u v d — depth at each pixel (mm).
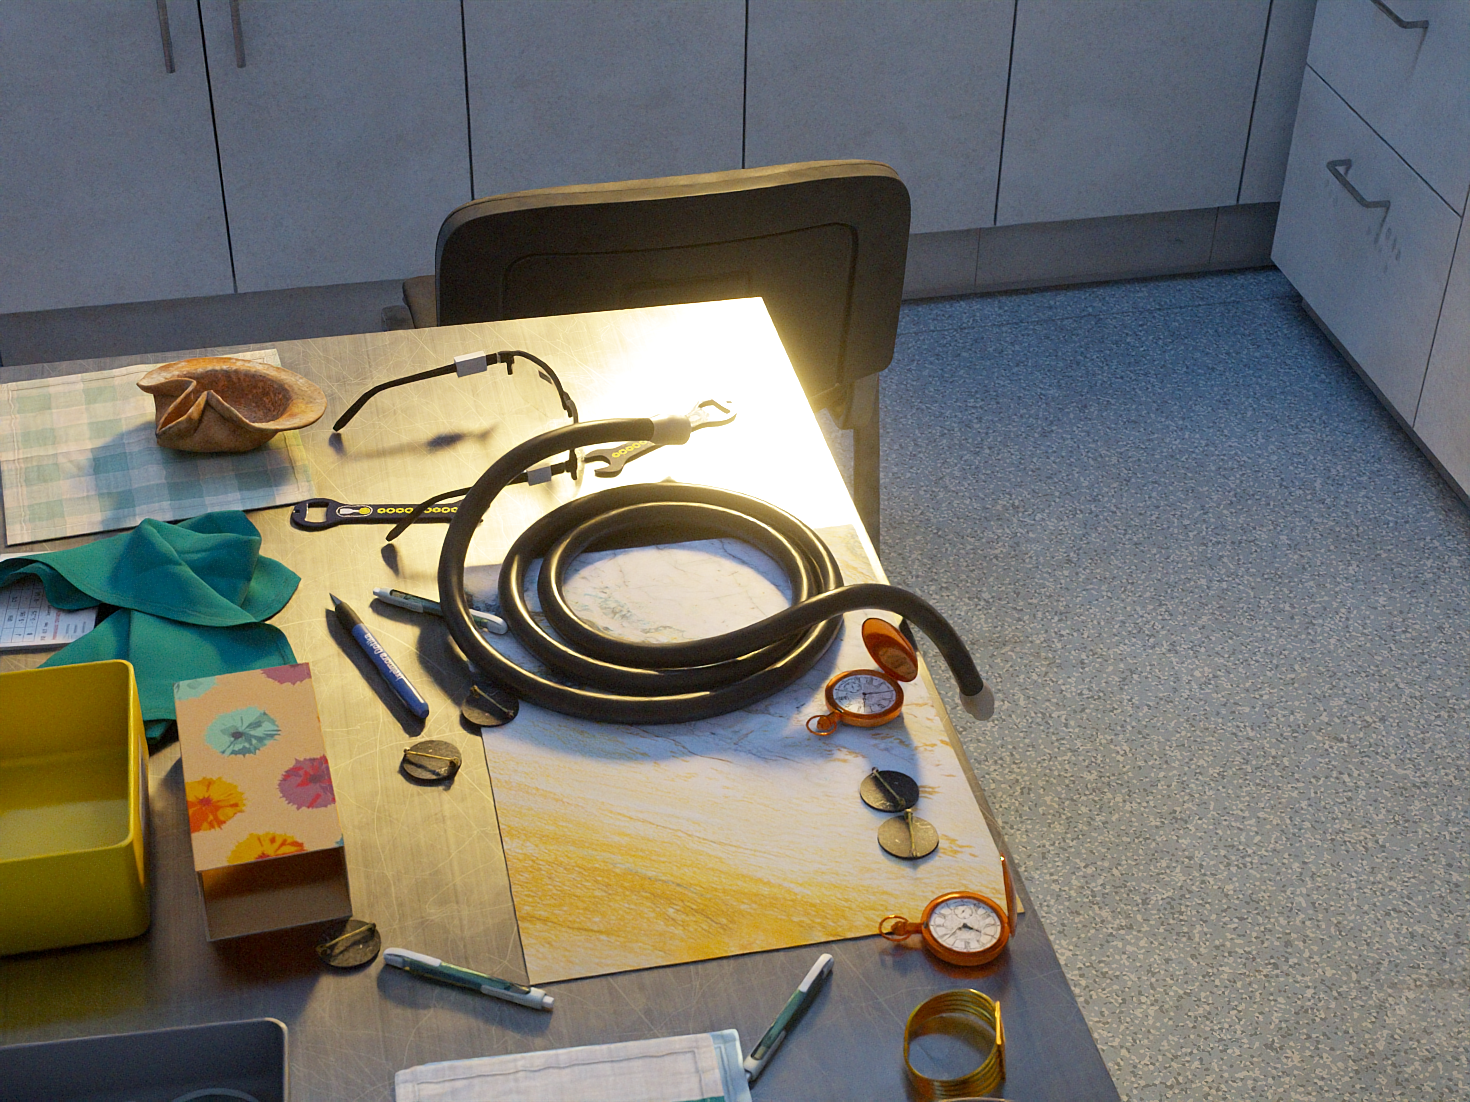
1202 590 2980
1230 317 3560
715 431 1629
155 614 1419
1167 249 3640
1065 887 2529
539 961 1207
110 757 1329
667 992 1193
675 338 1733
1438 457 3075
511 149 3217
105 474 1567
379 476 1575
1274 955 2451
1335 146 3270
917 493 3149
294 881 1252
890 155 3354
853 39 3230
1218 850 2582
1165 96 3396
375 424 1628
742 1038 1168
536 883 1254
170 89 3056
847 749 1350
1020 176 3424
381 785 1318
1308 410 3343
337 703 1377
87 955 1206
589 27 3133
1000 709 2776
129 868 1185
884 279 2297
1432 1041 2356
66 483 1558
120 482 1560
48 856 1167
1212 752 2719
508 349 1716
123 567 1455
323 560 1495
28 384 1660
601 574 1486
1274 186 3534
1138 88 3378
